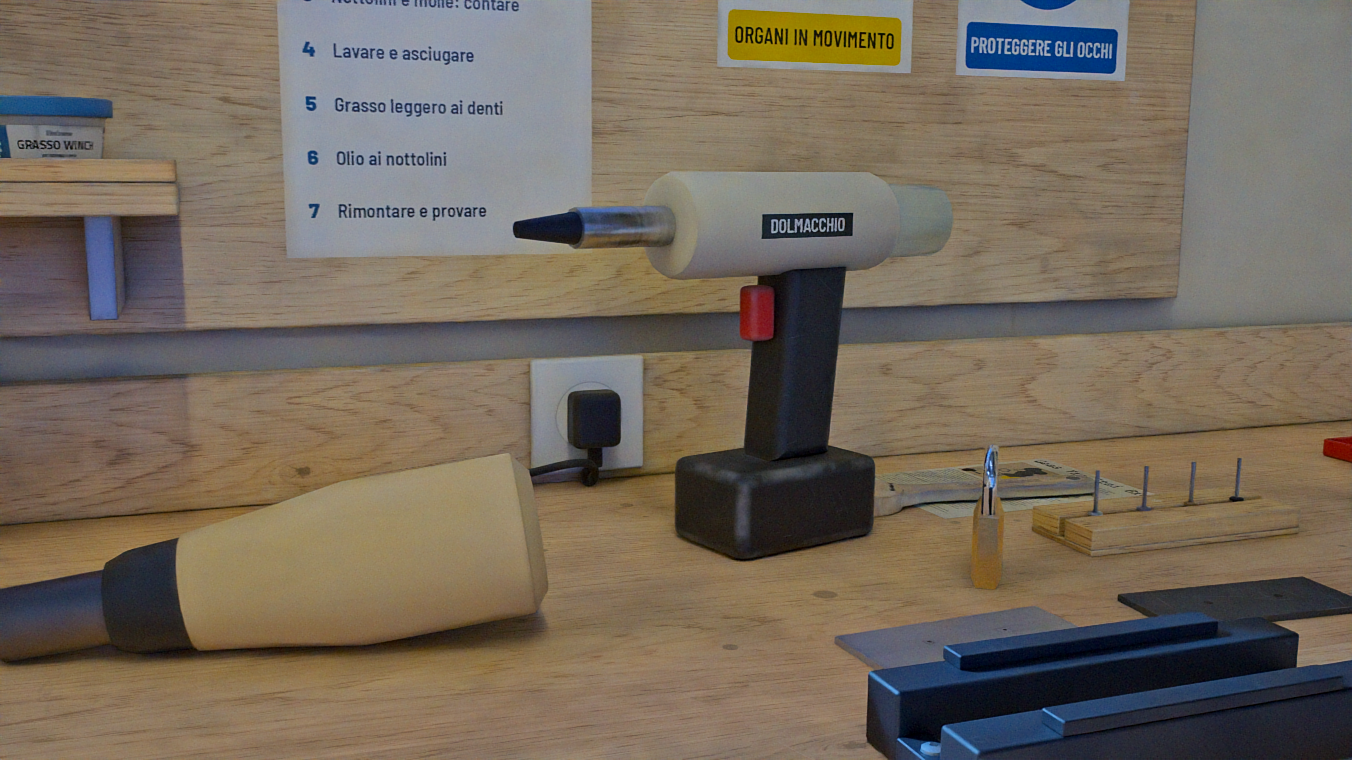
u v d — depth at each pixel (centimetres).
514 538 60.8
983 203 105.0
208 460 87.2
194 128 83.9
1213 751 49.1
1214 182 115.4
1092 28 106.0
